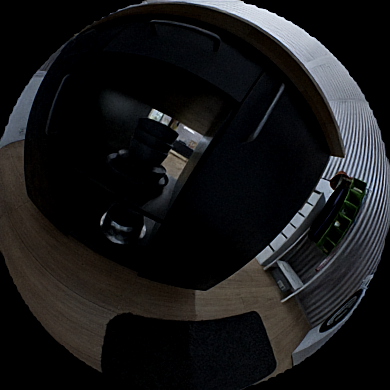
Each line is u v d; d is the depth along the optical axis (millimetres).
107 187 230
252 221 253
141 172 306
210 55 105
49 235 231
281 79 116
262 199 228
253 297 559
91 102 158
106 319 169
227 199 223
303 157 189
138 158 311
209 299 452
